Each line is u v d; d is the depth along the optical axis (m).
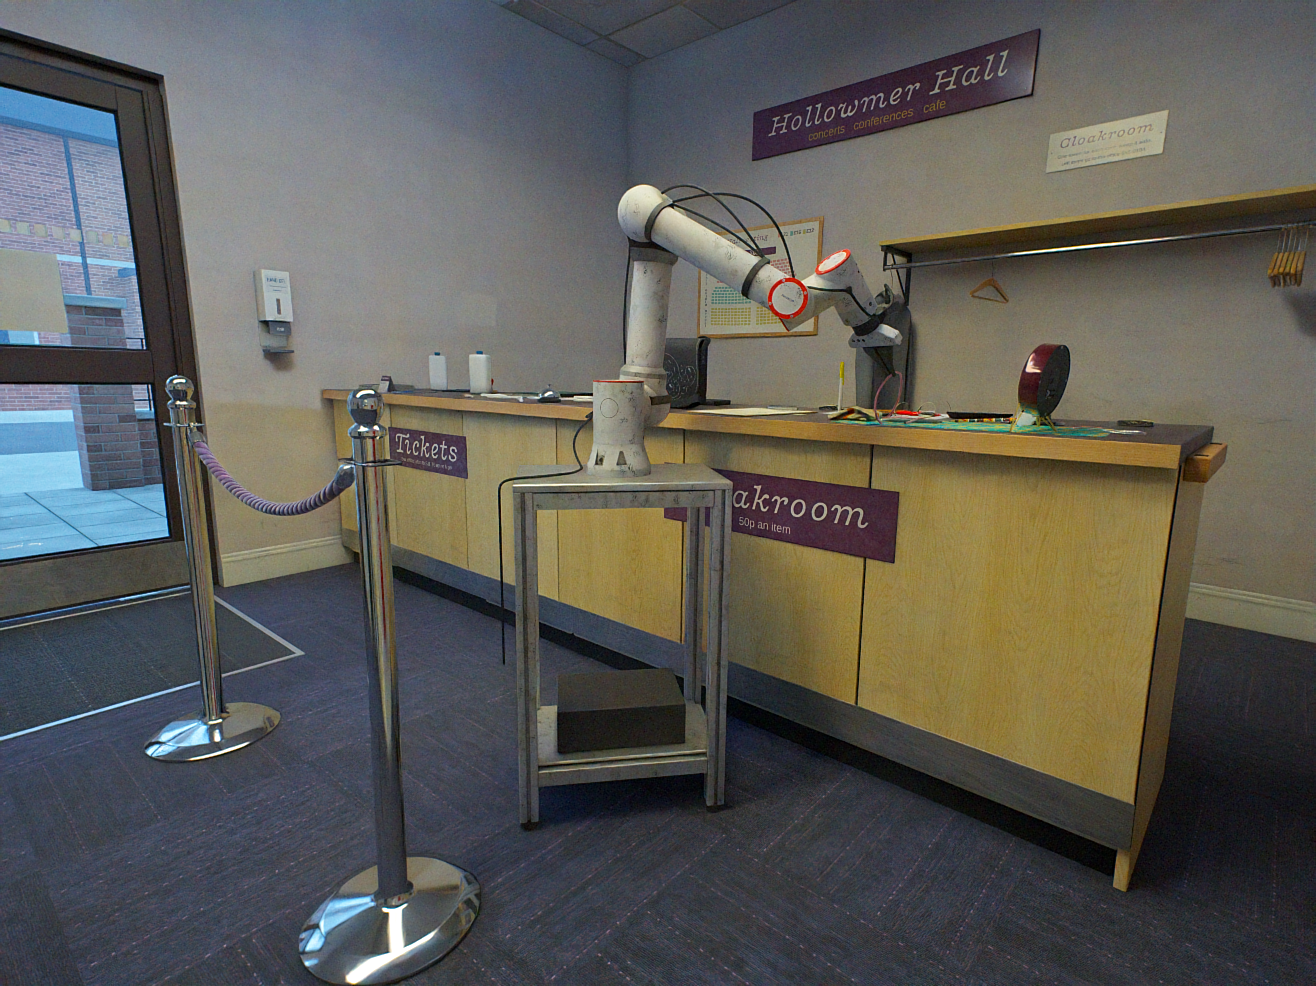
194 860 1.473
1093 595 1.365
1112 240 3.032
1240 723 2.108
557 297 4.483
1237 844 1.572
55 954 1.252
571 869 1.443
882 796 1.703
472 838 1.535
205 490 3.193
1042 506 1.404
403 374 3.770
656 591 2.153
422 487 3.017
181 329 3.054
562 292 4.509
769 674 1.904
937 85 3.403
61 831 1.568
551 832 1.555
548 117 4.268
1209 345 2.864
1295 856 1.541
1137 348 3.018
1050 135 3.133
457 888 1.351
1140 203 2.956
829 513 1.717
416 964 1.203
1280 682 2.395
